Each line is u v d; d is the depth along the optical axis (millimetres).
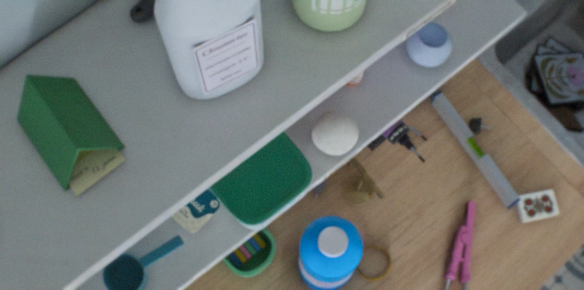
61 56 683
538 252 1341
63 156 604
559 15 1792
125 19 699
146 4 682
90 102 657
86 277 611
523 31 1653
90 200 625
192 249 929
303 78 671
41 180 632
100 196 626
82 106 640
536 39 1804
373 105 1009
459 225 1366
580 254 2233
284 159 890
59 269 600
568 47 1795
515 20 1066
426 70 1031
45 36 695
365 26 694
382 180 1404
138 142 647
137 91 667
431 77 1027
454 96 1476
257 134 649
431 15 707
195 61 573
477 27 1061
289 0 706
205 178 633
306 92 666
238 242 933
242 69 633
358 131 944
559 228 1360
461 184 1399
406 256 1343
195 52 559
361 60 679
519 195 1388
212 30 544
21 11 637
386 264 1337
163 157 641
